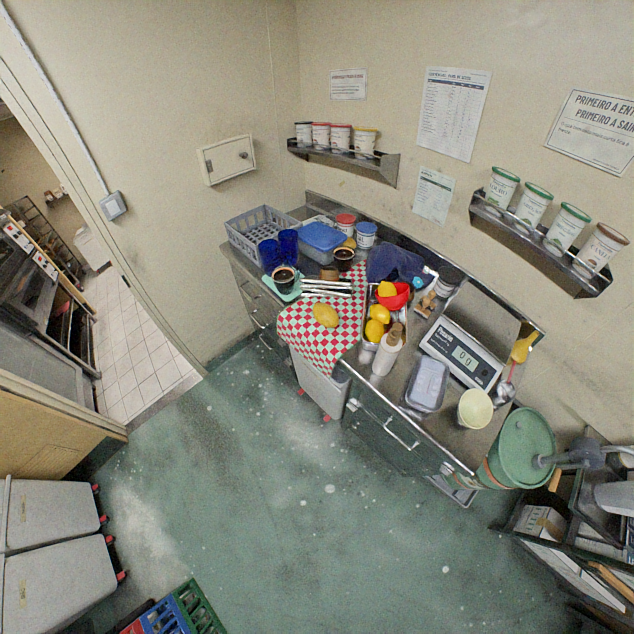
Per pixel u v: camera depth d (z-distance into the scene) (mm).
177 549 828
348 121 768
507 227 491
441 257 863
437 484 1079
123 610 551
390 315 804
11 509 426
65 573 442
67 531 574
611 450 330
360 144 720
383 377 671
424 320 793
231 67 542
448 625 563
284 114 846
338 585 763
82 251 2154
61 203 1866
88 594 451
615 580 266
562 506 747
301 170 1161
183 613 516
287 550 905
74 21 212
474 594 640
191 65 457
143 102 449
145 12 282
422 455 702
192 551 837
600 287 345
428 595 679
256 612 650
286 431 1398
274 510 1069
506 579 653
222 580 749
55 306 1563
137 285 878
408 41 387
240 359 1721
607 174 267
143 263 853
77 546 563
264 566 830
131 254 781
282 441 1356
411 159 707
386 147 745
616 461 435
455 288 881
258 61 578
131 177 593
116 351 1733
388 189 880
